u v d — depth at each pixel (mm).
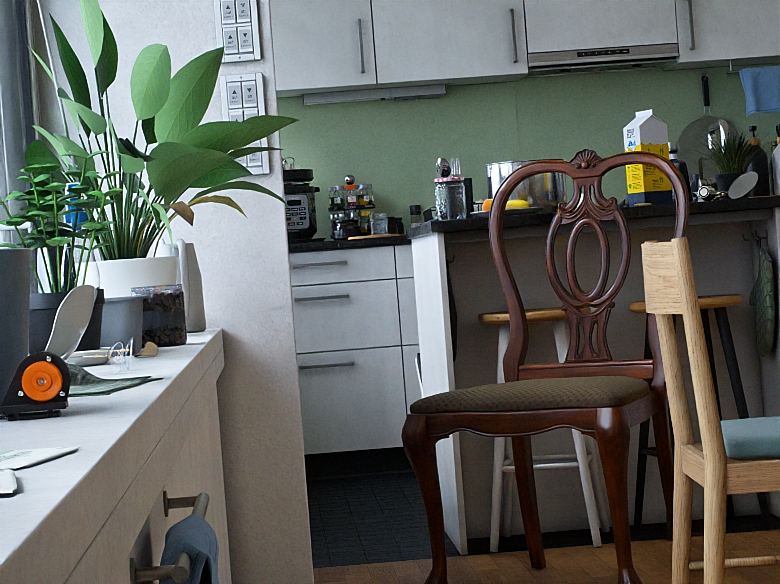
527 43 7892
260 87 4136
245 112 4137
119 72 4158
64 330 2059
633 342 5709
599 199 4963
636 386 4583
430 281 5710
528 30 7892
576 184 4998
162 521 2054
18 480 1099
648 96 8255
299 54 7837
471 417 4554
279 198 3784
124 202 4162
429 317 5848
